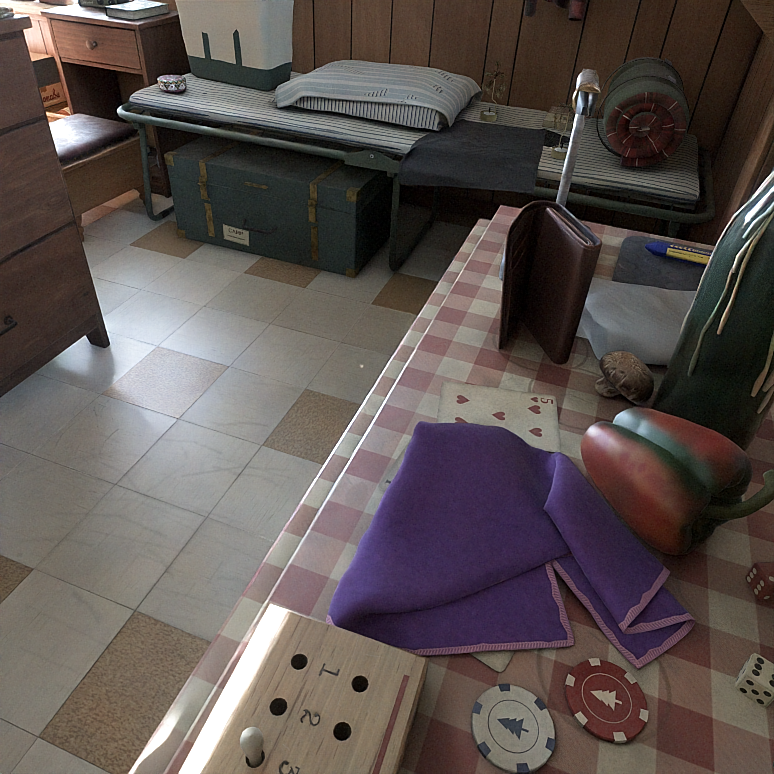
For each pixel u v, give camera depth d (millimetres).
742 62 1934
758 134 1553
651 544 354
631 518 355
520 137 1875
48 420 1496
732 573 369
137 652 1068
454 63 2229
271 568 384
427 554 354
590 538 358
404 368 509
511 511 372
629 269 651
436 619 334
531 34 2092
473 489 378
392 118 1871
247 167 2027
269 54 2055
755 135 1584
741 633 339
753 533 393
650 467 346
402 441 442
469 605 341
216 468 1403
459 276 631
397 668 290
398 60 2290
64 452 1418
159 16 2248
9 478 1352
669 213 1614
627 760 287
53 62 2747
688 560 375
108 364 1673
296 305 1946
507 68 2178
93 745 953
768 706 309
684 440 351
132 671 1042
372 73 1932
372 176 2018
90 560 1204
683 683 316
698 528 360
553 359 522
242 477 1386
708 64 1968
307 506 423
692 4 1896
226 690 279
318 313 1917
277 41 2065
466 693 307
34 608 1121
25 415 1506
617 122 1647
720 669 323
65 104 2818
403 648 320
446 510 372
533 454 423
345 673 287
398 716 274
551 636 330
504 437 407
